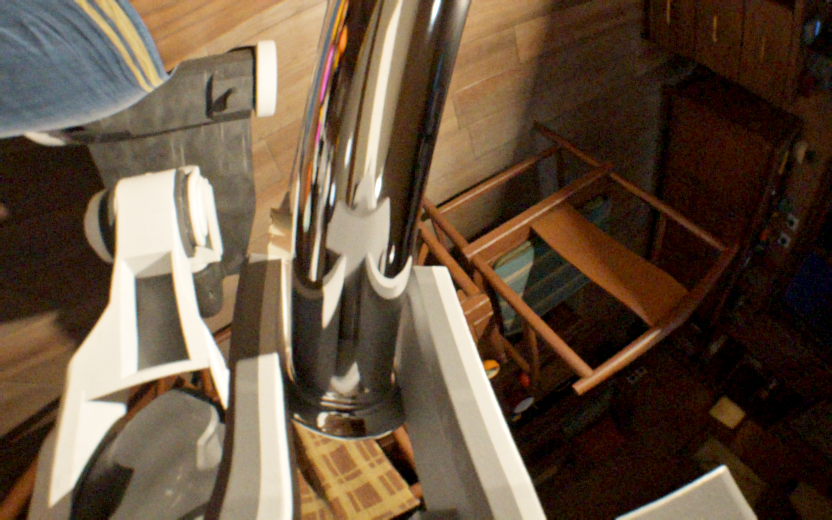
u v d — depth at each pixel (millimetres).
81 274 880
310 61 1091
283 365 68
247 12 342
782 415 2299
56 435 297
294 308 67
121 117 640
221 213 967
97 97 275
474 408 60
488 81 1492
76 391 309
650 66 1984
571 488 2940
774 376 2318
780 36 1164
